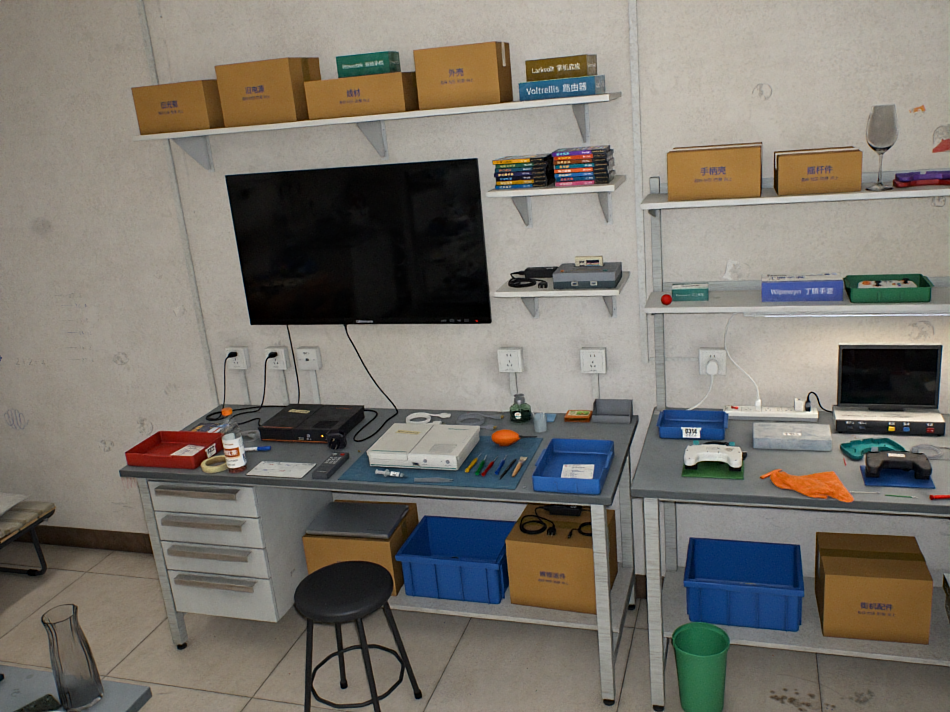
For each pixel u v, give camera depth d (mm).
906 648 2580
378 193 2980
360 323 3155
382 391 3270
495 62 2591
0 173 3538
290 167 3144
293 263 3163
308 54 2993
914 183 2404
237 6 3016
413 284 3046
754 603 2709
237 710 2856
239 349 3412
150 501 3024
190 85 2889
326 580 2633
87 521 3999
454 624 3204
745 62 2594
